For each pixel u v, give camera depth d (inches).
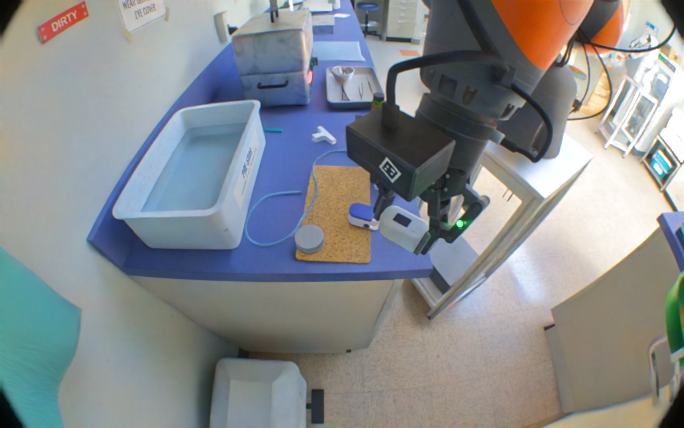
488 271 47.21
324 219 19.51
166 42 21.51
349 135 7.33
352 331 30.75
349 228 19.00
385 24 149.33
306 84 27.48
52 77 9.34
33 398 4.93
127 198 15.67
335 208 20.16
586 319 33.76
